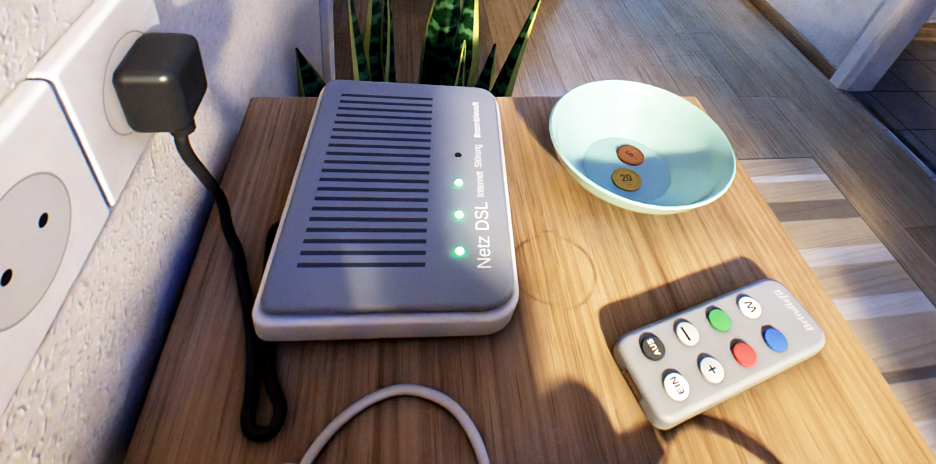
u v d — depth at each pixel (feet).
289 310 0.889
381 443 0.847
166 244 1.023
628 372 0.958
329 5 3.159
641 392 0.930
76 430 0.738
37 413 0.651
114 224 0.819
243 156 1.272
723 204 1.365
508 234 1.073
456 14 2.552
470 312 0.953
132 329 0.895
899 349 3.727
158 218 0.980
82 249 0.675
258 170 1.245
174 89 0.743
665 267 1.187
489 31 6.327
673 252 1.223
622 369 0.976
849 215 4.705
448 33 2.590
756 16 7.660
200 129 1.185
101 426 0.807
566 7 7.072
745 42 6.994
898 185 5.141
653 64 6.252
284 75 2.143
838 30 6.473
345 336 0.934
